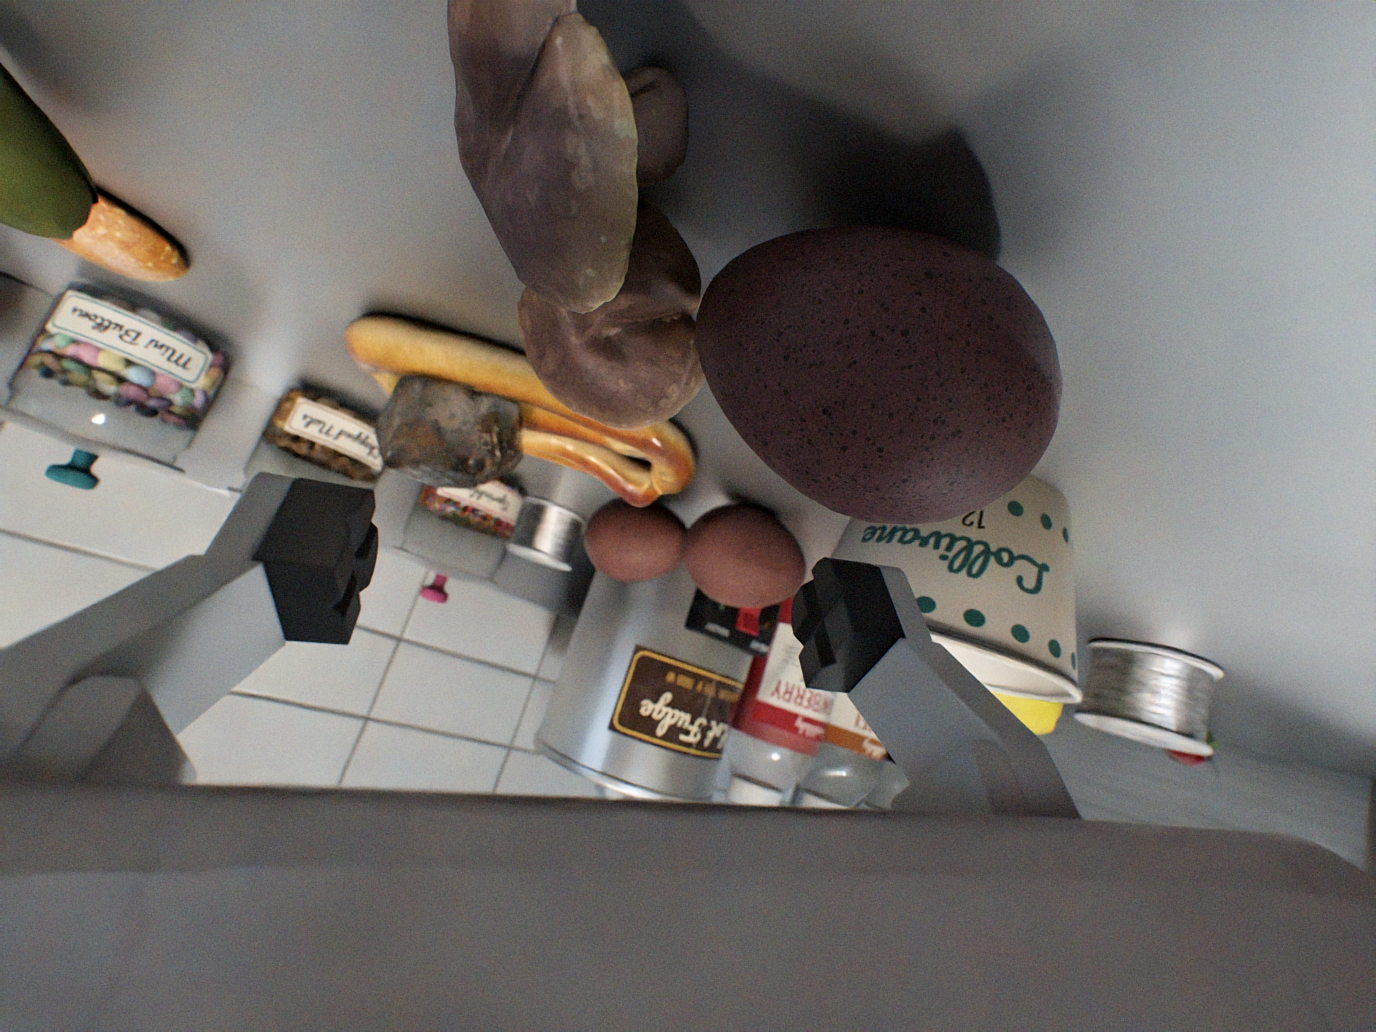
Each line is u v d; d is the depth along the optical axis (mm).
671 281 146
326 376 402
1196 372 144
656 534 399
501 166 104
